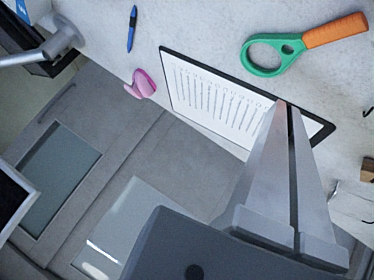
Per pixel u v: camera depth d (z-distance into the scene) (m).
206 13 0.267
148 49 0.408
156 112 1.985
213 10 0.258
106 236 1.672
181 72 0.403
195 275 0.061
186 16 0.289
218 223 0.100
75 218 1.614
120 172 1.823
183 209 1.825
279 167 0.117
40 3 0.421
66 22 0.482
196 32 0.304
